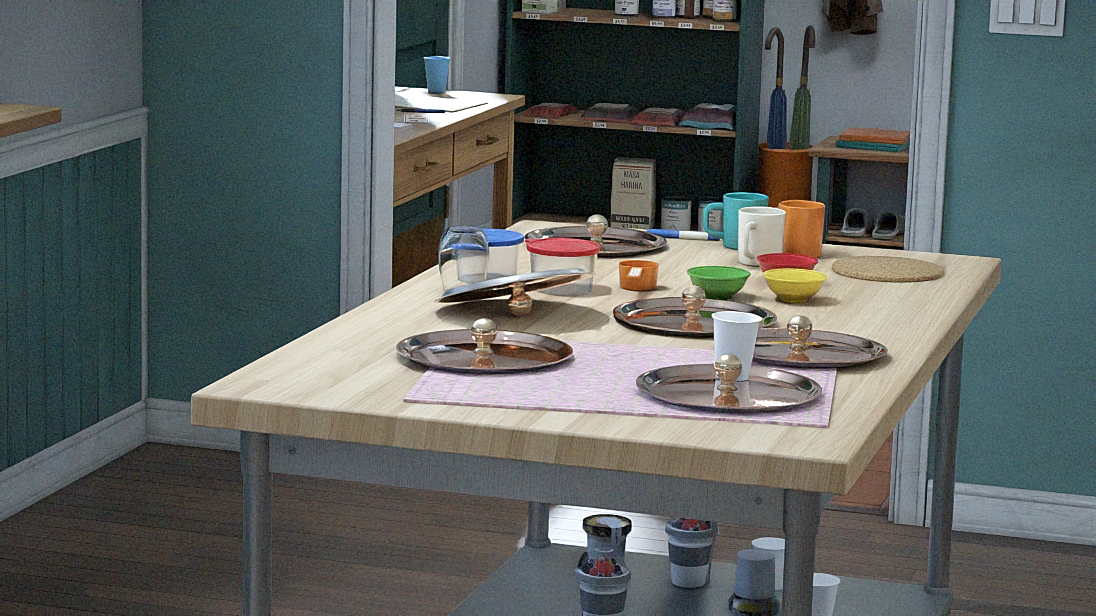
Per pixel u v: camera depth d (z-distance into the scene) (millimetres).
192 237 6511
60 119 5638
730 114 9013
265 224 6448
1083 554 5919
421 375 3715
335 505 6126
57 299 6112
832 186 9213
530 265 4533
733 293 4287
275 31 6345
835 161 8973
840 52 9116
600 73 9353
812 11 9117
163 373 6605
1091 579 5739
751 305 4197
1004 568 5799
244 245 6475
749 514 3435
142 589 5482
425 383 3651
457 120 7006
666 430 3452
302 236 6426
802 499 3398
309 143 6374
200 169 6470
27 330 5984
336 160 6362
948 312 4246
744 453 3361
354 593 5494
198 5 6390
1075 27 5799
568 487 3501
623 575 4481
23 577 5537
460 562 5725
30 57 5908
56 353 6131
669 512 3466
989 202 5926
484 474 3532
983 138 5903
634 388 3657
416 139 6692
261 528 3640
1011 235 5926
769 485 3359
